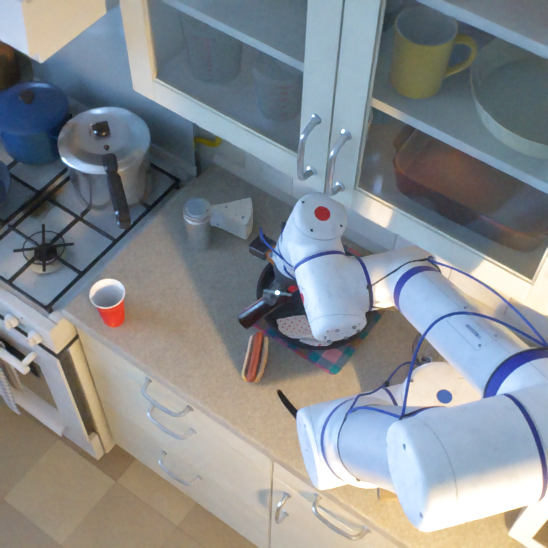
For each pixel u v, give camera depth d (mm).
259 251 1744
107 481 2734
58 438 2814
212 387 1930
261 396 1919
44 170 2358
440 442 987
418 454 978
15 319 2138
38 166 2366
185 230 2181
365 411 1395
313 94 1370
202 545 2623
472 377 1219
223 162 2292
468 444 985
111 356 2116
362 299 1531
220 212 2131
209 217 2063
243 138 1571
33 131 2216
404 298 1457
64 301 2110
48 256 2163
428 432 998
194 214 2046
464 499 977
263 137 1538
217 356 1975
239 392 1924
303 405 1908
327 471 1555
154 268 2113
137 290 2075
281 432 1871
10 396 2432
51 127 2229
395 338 2012
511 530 1716
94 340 2110
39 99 2261
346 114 1355
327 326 1500
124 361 2082
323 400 1916
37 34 1515
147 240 2161
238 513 2398
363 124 1350
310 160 1494
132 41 1571
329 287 1517
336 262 1539
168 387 1953
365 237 2145
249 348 1954
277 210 2224
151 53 1568
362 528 1882
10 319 2133
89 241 2223
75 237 2229
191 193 2251
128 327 2015
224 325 2023
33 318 2080
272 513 2205
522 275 1374
